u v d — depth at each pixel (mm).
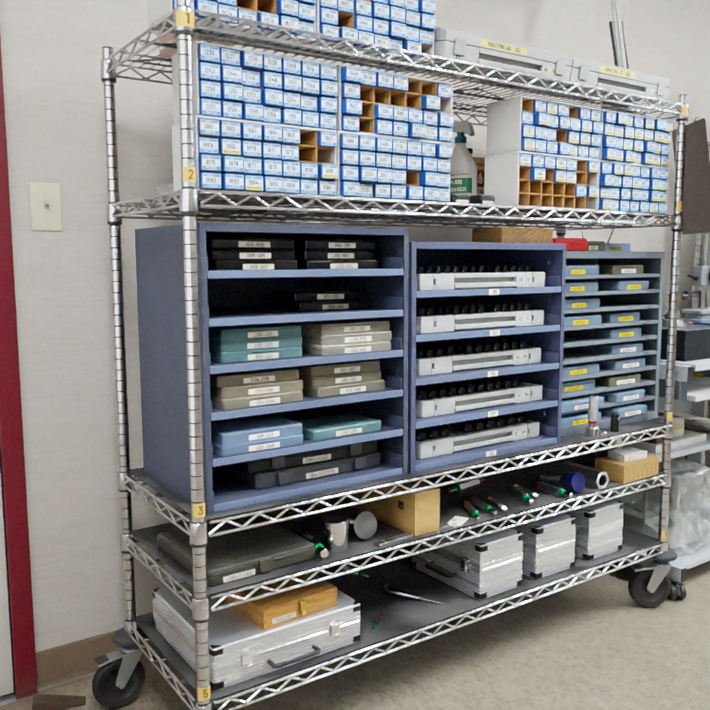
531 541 2084
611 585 2550
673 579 2444
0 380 1803
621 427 2270
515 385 2055
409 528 1815
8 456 1829
